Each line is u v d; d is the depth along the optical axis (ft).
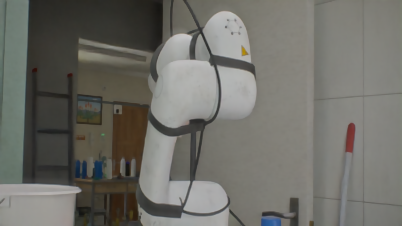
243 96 2.667
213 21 2.815
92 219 21.759
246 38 2.800
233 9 7.162
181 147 7.960
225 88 2.624
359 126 6.163
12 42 4.907
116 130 33.298
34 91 14.030
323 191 6.510
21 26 4.973
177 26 8.213
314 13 6.768
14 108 4.899
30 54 14.238
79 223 31.180
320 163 6.568
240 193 6.857
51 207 3.575
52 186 4.254
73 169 15.028
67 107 14.961
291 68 6.258
